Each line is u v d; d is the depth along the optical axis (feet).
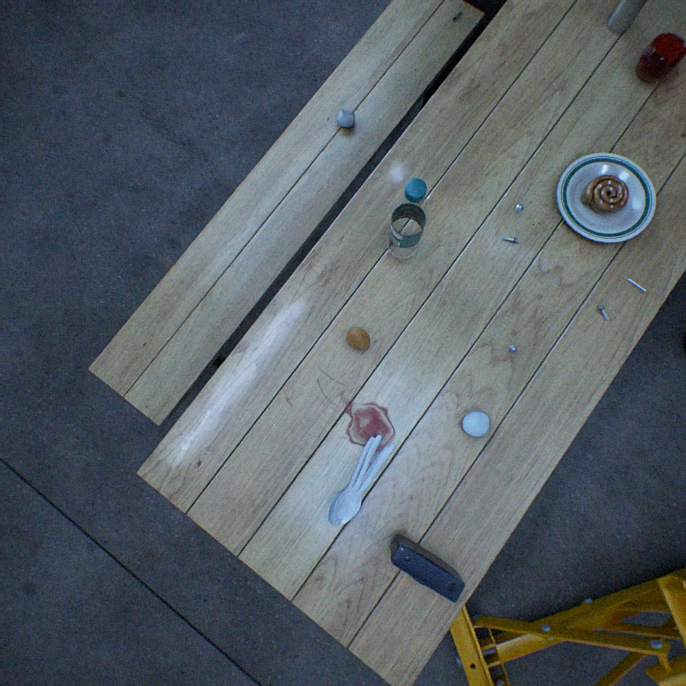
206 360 3.703
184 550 4.893
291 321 2.723
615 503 4.822
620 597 4.181
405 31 4.161
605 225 2.735
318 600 2.454
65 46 6.030
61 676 4.723
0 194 5.692
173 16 6.051
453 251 2.763
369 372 2.655
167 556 4.888
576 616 4.025
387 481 2.547
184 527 4.933
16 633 4.809
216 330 3.743
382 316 2.709
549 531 4.798
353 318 2.713
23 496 5.049
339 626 2.429
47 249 5.544
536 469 2.530
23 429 5.177
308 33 5.934
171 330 3.756
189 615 4.780
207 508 2.556
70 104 5.877
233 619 4.759
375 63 4.116
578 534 4.783
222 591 4.809
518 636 4.385
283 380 2.664
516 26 3.012
